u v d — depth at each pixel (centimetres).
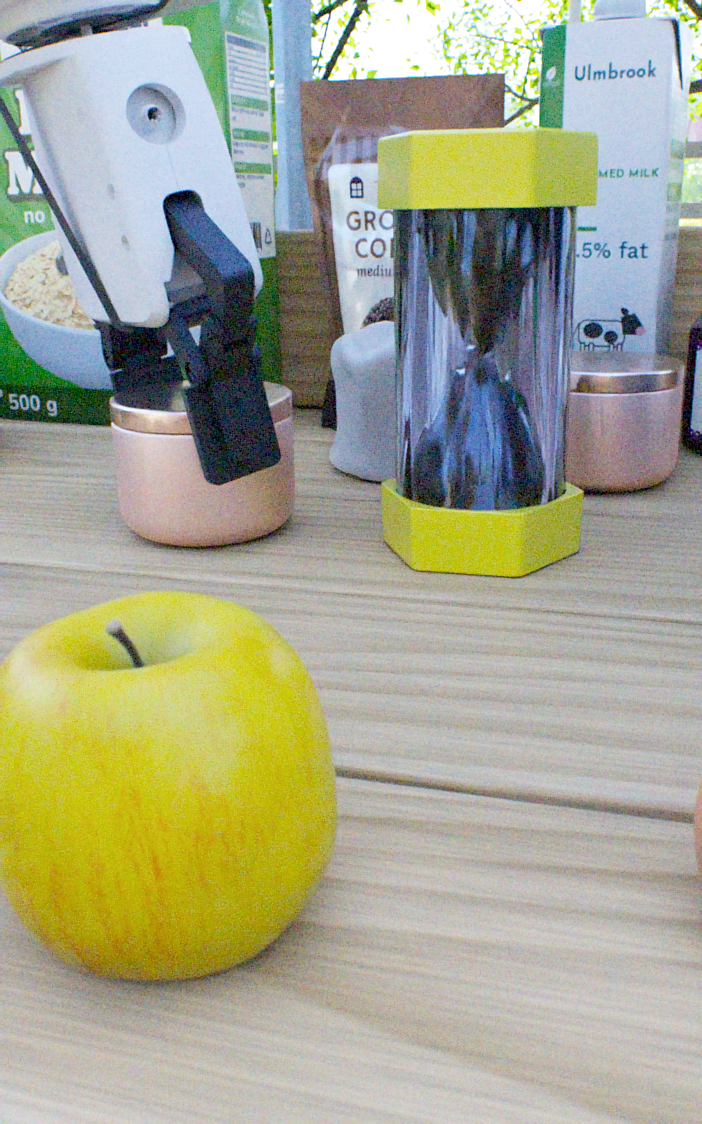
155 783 16.6
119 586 38.7
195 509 41.3
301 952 19.6
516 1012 18.0
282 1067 17.0
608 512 46.9
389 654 32.5
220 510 41.5
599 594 37.0
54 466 56.8
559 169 35.1
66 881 17.0
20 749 17.1
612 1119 15.9
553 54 51.8
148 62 35.3
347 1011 18.1
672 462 49.7
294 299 68.9
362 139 59.1
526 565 38.7
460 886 21.4
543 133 34.1
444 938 19.9
